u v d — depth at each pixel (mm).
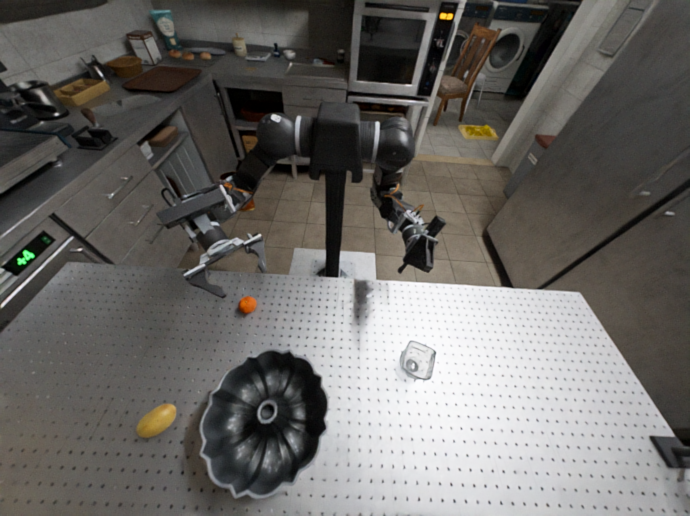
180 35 2081
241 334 688
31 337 653
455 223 2205
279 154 610
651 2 1580
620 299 1036
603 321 1095
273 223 2079
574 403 625
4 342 642
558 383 653
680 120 891
